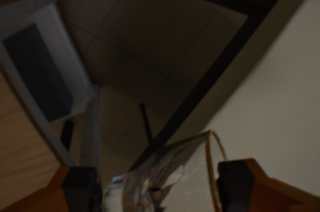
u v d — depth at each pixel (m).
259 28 0.156
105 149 1.104
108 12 0.795
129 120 1.045
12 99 0.305
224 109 0.158
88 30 0.815
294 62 0.148
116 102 0.988
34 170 0.378
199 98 0.229
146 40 0.875
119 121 1.038
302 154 0.205
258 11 0.204
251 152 0.186
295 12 0.131
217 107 0.162
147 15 0.827
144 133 1.096
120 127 1.055
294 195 0.063
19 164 0.366
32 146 0.352
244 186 0.076
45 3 0.550
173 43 0.900
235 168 0.083
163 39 0.885
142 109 0.981
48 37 0.660
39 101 0.655
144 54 0.903
